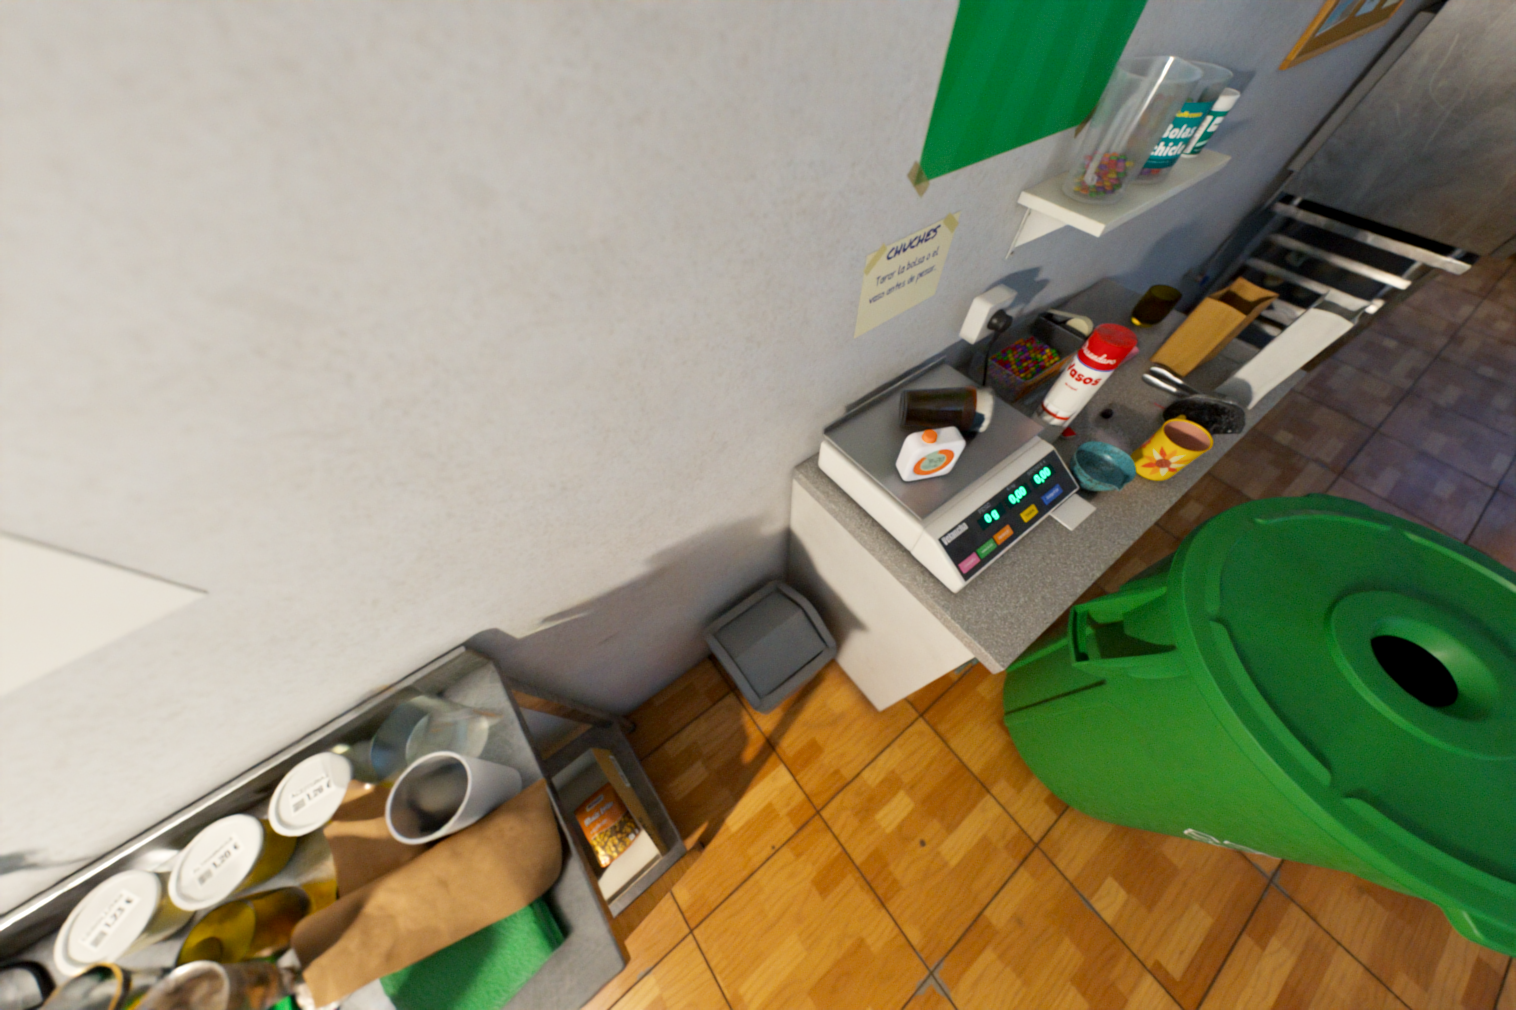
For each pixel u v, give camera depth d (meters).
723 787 1.347
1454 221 1.424
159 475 0.325
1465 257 1.471
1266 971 1.126
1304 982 1.115
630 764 1.189
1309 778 0.623
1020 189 0.734
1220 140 1.111
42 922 0.525
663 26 0.321
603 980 0.518
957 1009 1.096
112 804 0.497
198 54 0.222
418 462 0.436
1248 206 1.766
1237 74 0.918
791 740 1.414
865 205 0.555
